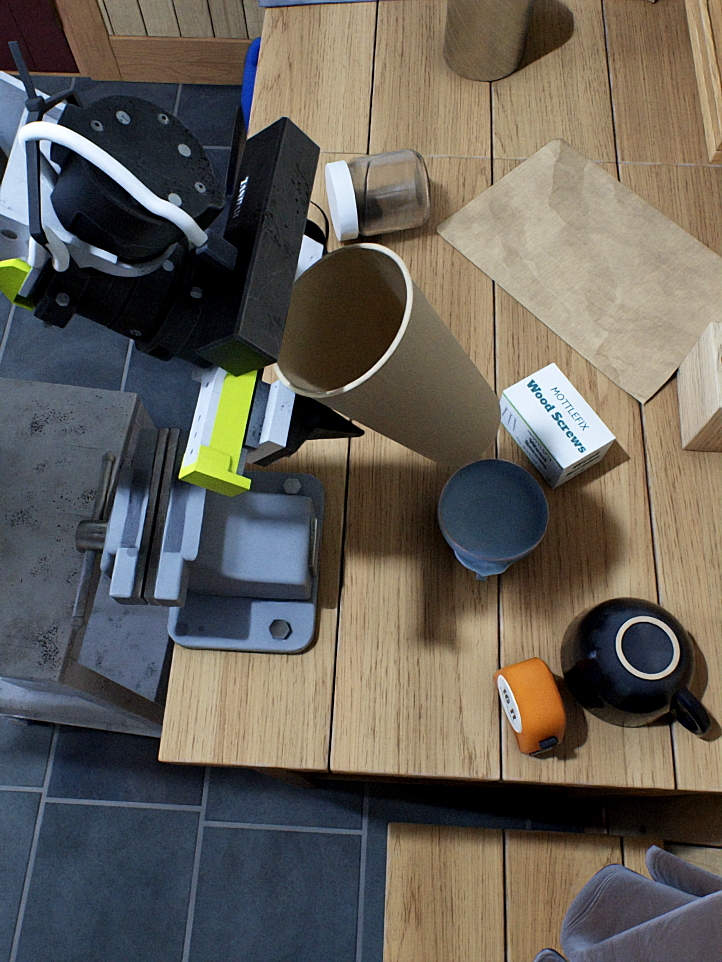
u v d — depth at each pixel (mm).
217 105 2177
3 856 1456
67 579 740
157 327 408
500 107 949
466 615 711
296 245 370
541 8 1015
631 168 911
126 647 1282
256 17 2016
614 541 737
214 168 2090
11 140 375
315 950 1394
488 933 999
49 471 783
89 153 314
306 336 458
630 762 662
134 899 1427
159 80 2199
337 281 450
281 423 430
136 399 815
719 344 715
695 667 692
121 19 2041
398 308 470
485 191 897
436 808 1482
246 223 363
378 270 439
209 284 399
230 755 667
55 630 721
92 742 1532
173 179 343
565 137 930
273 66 979
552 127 936
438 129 937
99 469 783
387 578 725
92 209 331
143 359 1864
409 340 398
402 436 467
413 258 864
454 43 939
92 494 773
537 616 710
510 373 808
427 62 979
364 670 693
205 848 1459
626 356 813
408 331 395
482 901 1013
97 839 1466
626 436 779
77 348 1878
